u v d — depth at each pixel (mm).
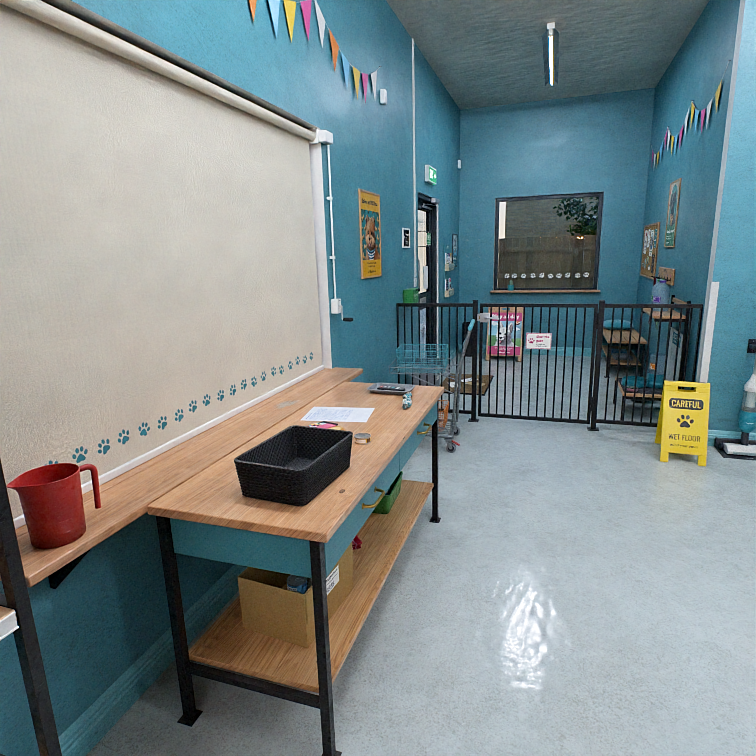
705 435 3576
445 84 6023
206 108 2126
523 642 2012
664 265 5323
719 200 3624
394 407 2433
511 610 2193
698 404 3611
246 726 1685
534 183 7028
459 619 2148
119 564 1721
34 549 1318
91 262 1625
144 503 1550
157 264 1896
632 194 6695
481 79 5883
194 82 1988
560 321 7323
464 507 3086
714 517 2895
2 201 1358
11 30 1363
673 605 2196
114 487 1666
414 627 2109
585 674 1853
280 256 2749
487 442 4123
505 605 2225
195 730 1676
